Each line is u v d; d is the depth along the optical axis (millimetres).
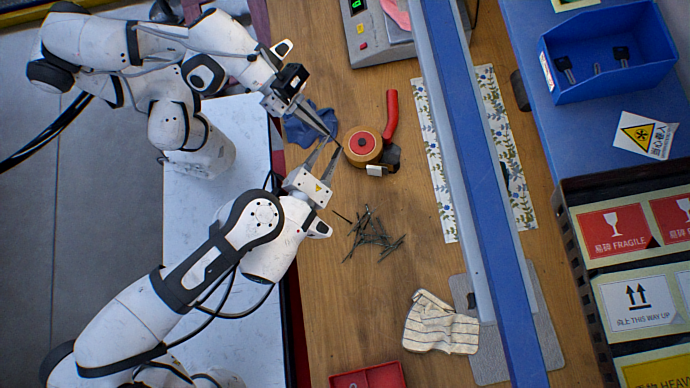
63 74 1162
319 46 1640
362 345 1336
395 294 1367
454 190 581
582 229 713
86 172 2529
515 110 1490
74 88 2700
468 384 1275
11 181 2567
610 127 760
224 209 975
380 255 1403
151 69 1102
